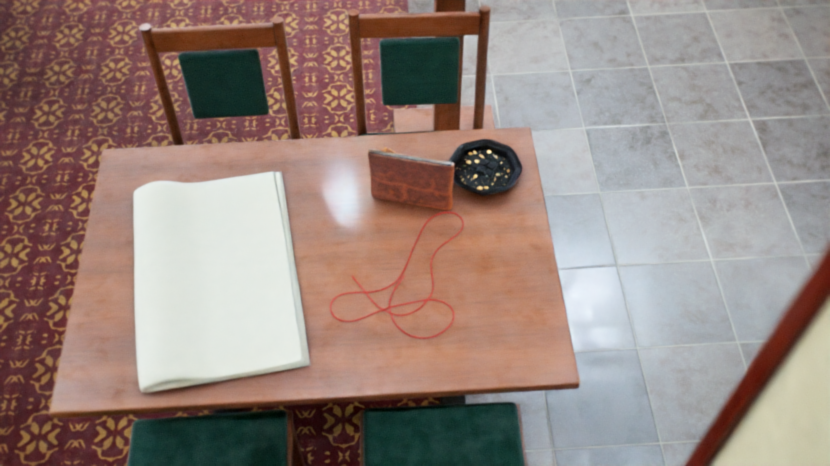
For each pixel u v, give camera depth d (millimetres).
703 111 3438
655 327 2861
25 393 2772
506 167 2272
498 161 2284
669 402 2701
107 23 3843
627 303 2918
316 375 1947
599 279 2978
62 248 3111
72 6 3919
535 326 2009
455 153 2282
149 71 3652
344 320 2031
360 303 2058
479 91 2658
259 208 2219
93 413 1916
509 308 2040
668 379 2748
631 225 3112
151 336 1977
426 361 1962
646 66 3598
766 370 991
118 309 2064
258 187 2259
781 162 3271
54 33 3811
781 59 3604
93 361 1982
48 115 3511
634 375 2759
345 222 2203
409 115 3422
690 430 2644
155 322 1999
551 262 2115
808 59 3600
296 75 3616
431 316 2032
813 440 917
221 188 2259
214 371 1942
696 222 3113
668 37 3701
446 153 2334
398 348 1983
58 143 3418
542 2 3858
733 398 1091
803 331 917
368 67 3634
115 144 3407
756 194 3183
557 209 3163
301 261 2134
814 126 3376
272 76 3616
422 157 2098
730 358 2787
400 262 2125
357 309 2048
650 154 3311
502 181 2249
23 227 3172
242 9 3878
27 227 3172
